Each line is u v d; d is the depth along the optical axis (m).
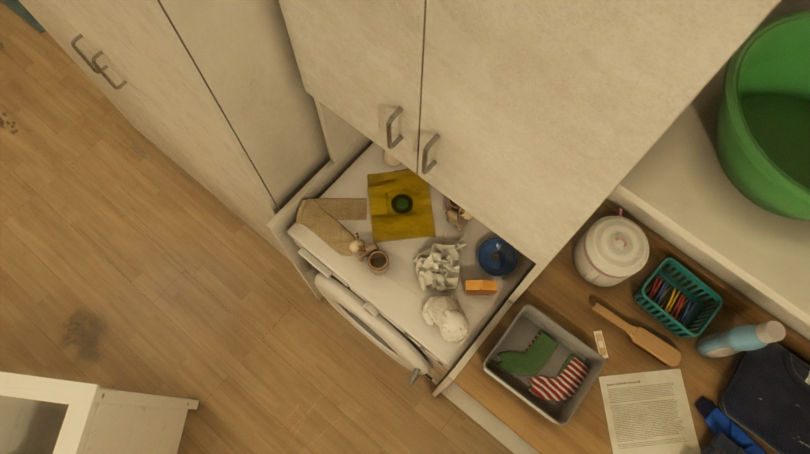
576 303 1.406
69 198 2.430
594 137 0.638
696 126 0.739
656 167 0.716
